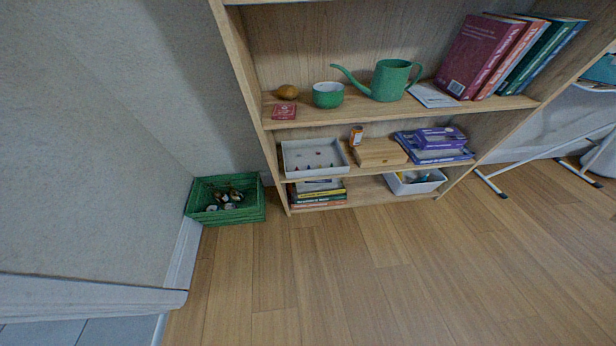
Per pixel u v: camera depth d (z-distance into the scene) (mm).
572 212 1209
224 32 395
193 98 805
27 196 467
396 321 860
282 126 621
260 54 674
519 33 522
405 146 984
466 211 1231
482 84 641
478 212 1224
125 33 603
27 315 462
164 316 889
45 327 874
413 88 753
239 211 1035
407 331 836
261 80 750
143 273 748
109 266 627
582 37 556
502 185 1367
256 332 845
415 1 601
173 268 896
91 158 631
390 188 1270
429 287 948
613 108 1164
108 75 696
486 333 826
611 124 1029
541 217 1191
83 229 573
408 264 1022
